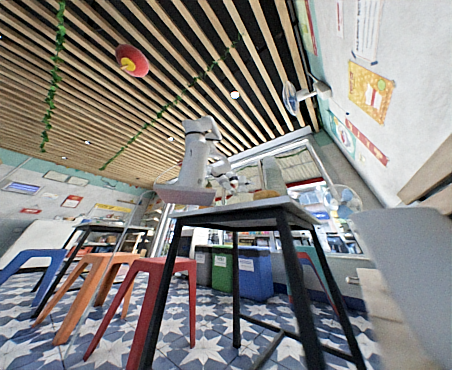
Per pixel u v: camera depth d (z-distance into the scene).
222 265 1.544
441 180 0.479
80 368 0.534
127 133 2.330
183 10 1.058
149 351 0.422
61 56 1.351
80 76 1.530
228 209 0.479
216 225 0.871
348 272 1.221
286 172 3.432
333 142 1.929
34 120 2.155
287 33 1.154
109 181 4.102
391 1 0.421
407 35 0.423
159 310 0.480
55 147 2.755
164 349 0.640
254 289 1.250
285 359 0.606
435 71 0.398
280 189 0.531
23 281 1.522
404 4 0.393
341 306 0.537
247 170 3.532
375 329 0.196
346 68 0.814
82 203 3.473
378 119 0.750
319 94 1.274
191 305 0.733
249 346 0.675
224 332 0.774
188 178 0.441
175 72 1.447
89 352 0.579
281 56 1.541
